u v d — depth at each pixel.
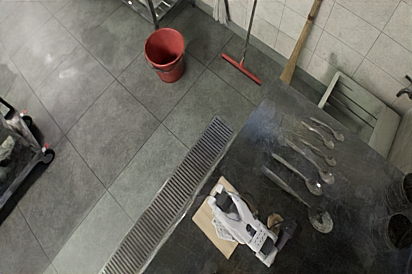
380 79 1.450
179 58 1.778
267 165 0.823
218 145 1.761
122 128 1.833
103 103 1.923
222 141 1.773
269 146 0.849
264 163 0.826
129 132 1.819
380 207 0.756
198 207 0.774
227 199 0.556
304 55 1.783
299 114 0.895
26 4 2.446
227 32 2.183
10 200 1.618
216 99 1.915
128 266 1.460
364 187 0.784
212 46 2.124
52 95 1.966
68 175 1.694
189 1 2.349
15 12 2.407
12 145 1.515
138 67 2.053
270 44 1.960
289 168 0.817
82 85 1.996
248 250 0.721
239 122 1.833
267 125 0.881
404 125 1.379
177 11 2.300
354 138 0.853
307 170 0.813
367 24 1.291
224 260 0.712
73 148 1.776
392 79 1.387
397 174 0.796
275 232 0.727
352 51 1.473
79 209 1.600
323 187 0.789
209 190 0.794
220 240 0.725
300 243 0.724
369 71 1.473
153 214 1.582
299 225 0.745
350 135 0.858
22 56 2.150
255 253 0.582
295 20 1.634
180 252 0.723
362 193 0.776
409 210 0.746
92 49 2.146
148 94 1.946
